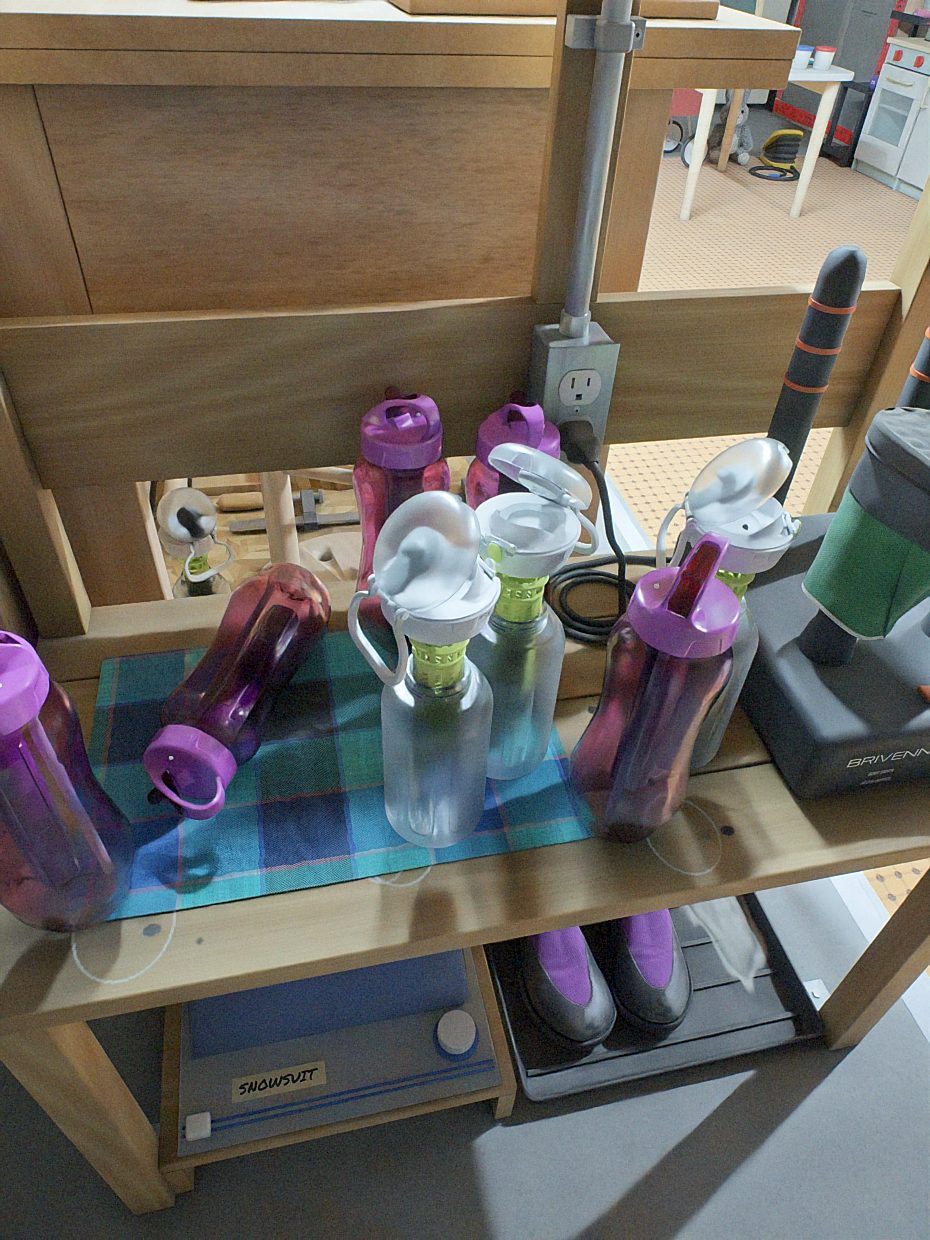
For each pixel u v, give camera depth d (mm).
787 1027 958
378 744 656
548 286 634
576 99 552
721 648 468
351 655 729
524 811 615
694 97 3690
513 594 529
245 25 538
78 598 720
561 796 626
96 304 656
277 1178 830
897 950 807
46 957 520
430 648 475
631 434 741
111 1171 713
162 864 570
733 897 1073
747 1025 954
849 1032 911
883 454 526
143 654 719
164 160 601
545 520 515
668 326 678
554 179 583
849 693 617
